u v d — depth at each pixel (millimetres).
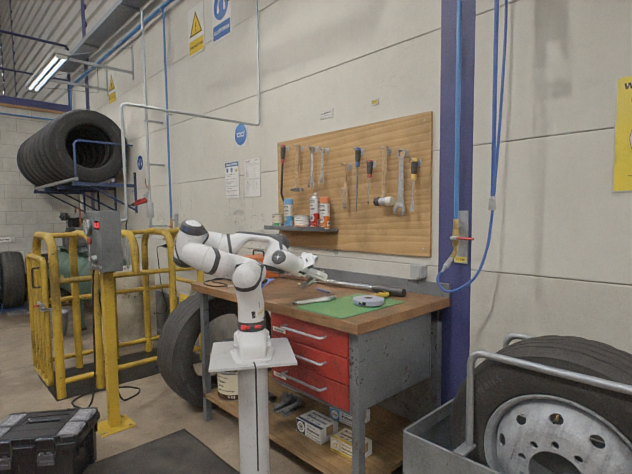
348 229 2586
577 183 1688
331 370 1793
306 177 2836
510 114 1860
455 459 1522
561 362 1340
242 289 1646
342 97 2579
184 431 2559
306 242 2877
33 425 2075
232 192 3541
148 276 4011
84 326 4842
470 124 1995
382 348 1859
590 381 1256
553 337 1504
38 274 3055
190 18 3879
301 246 2918
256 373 1586
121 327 4181
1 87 11938
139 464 2226
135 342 3960
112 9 4688
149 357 3802
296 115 2898
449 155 2084
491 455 1570
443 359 2179
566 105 1699
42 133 4812
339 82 2589
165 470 2172
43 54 8186
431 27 2113
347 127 2564
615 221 1603
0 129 6187
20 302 5809
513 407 1512
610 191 1609
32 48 8982
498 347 1965
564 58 1694
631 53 1536
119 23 4989
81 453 2137
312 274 1986
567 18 1677
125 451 2349
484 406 1546
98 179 4915
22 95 9985
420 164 2186
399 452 1999
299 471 2158
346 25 2520
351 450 1929
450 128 2071
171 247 3537
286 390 2708
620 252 1598
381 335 1849
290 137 2959
